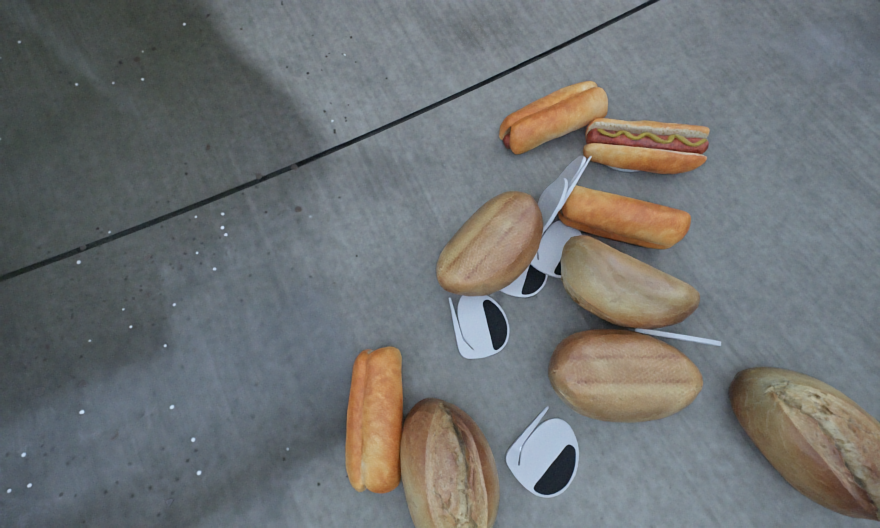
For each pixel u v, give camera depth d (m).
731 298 0.532
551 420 0.486
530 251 0.479
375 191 0.578
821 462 0.415
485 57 0.642
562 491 0.466
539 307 0.529
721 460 0.480
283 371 0.509
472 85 0.628
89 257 0.552
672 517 0.465
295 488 0.473
